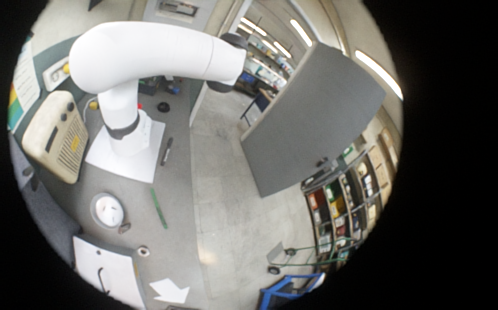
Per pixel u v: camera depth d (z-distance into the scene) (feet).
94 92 0.341
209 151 5.111
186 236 0.734
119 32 0.274
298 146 3.180
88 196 0.544
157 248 0.535
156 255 0.469
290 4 1.448
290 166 3.317
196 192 3.556
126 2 1.087
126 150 1.010
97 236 0.311
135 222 0.650
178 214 0.891
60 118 0.373
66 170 0.388
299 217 3.601
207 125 6.310
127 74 0.424
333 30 1.408
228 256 1.940
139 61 0.429
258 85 13.081
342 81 1.562
